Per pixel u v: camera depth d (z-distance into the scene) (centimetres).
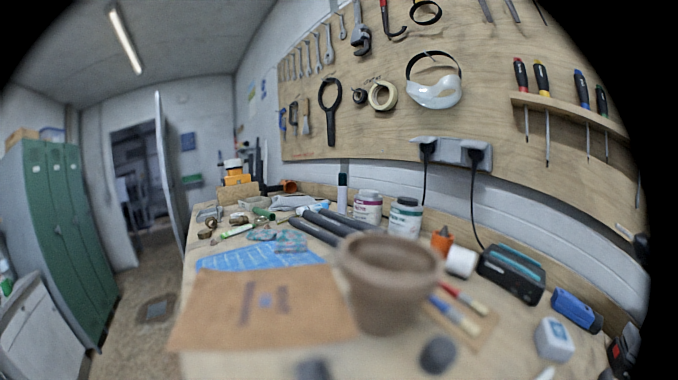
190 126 196.1
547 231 20.2
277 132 124.7
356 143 65.1
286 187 123.5
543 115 10.7
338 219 55.8
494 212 32.6
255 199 92.2
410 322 22.4
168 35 64.1
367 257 23.9
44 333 39.5
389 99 42.8
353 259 22.7
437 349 15.1
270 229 53.5
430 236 47.8
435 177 45.3
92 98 85.3
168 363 102.6
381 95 46.7
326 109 69.6
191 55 111.4
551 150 12.9
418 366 16.6
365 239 23.5
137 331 124.0
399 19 23.8
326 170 90.3
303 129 87.7
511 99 14.5
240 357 19.3
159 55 87.3
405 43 28.9
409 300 14.7
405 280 14.1
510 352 13.9
